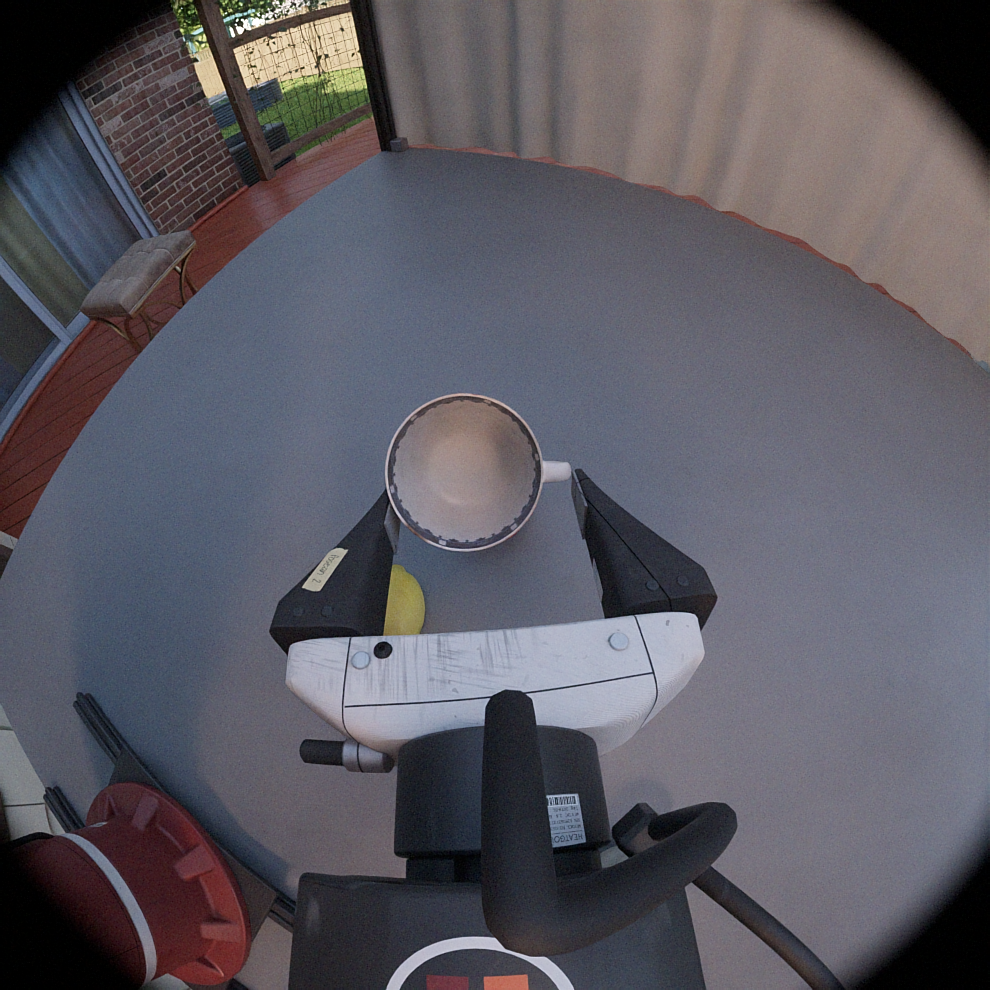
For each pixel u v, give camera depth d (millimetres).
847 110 307
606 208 560
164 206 1752
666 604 128
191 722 289
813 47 249
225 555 353
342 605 133
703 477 366
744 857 231
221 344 472
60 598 335
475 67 516
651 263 496
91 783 252
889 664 280
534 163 640
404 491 199
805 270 506
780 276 495
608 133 551
